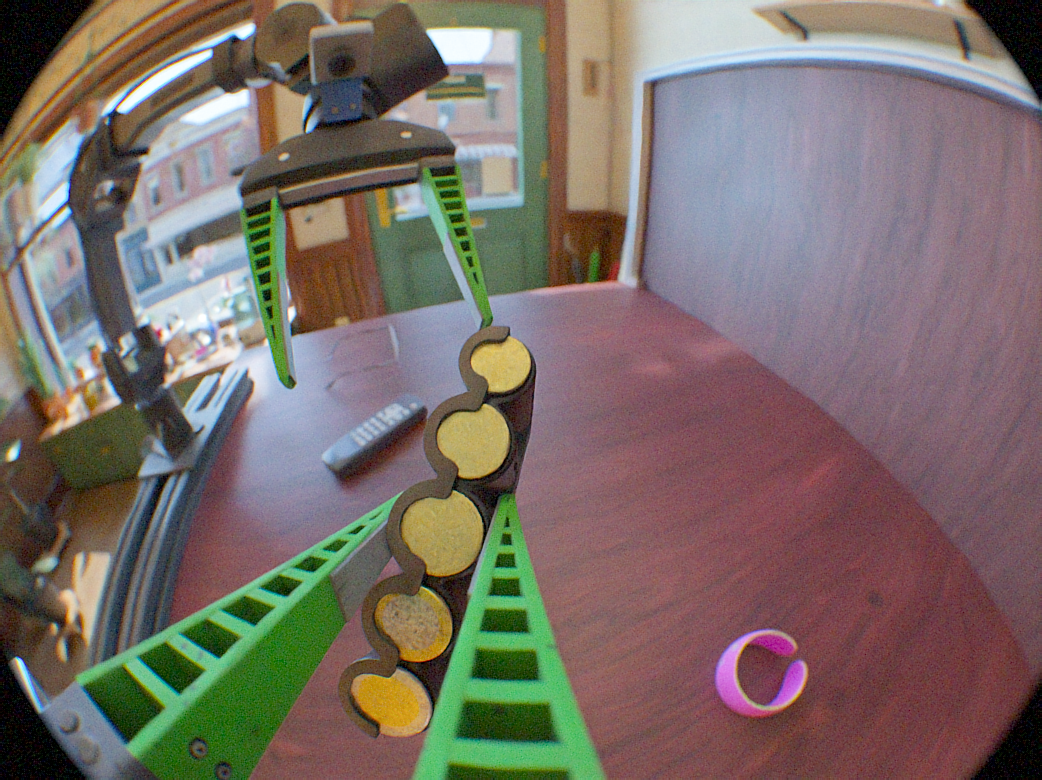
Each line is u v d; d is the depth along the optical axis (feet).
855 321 1.127
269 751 0.350
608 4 3.248
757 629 0.663
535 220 5.583
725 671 0.545
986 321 0.449
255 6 1.509
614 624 0.747
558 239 5.870
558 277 6.332
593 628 0.743
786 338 1.578
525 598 0.167
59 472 2.621
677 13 2.397
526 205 5.368
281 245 0.415
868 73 0.495
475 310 0.458
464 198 0.507
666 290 2.536
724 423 1.371
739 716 0.477
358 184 0.503
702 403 1.491
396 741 0.476
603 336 2.038
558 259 6.109
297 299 4.784
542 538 0.978
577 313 2.326
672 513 1.025
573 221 5.753
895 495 0.900
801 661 0.501
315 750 0.401
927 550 0.641
